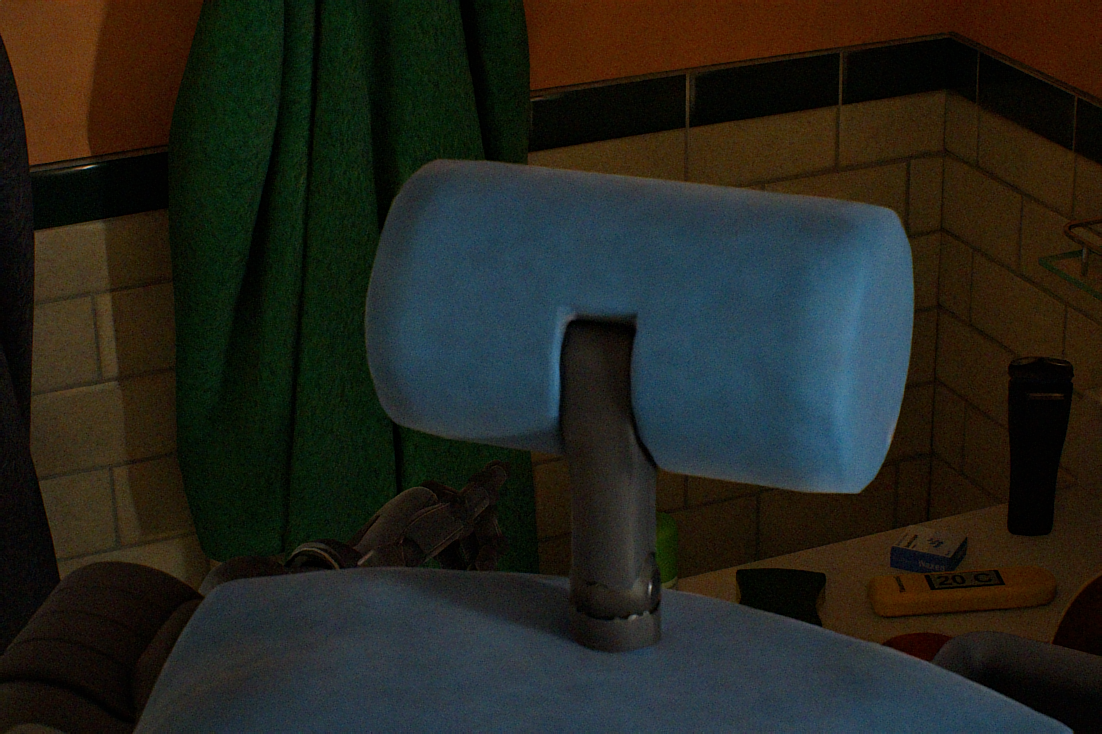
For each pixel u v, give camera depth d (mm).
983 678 1565
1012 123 2127
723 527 2291
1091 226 2040
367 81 1844
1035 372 1937
